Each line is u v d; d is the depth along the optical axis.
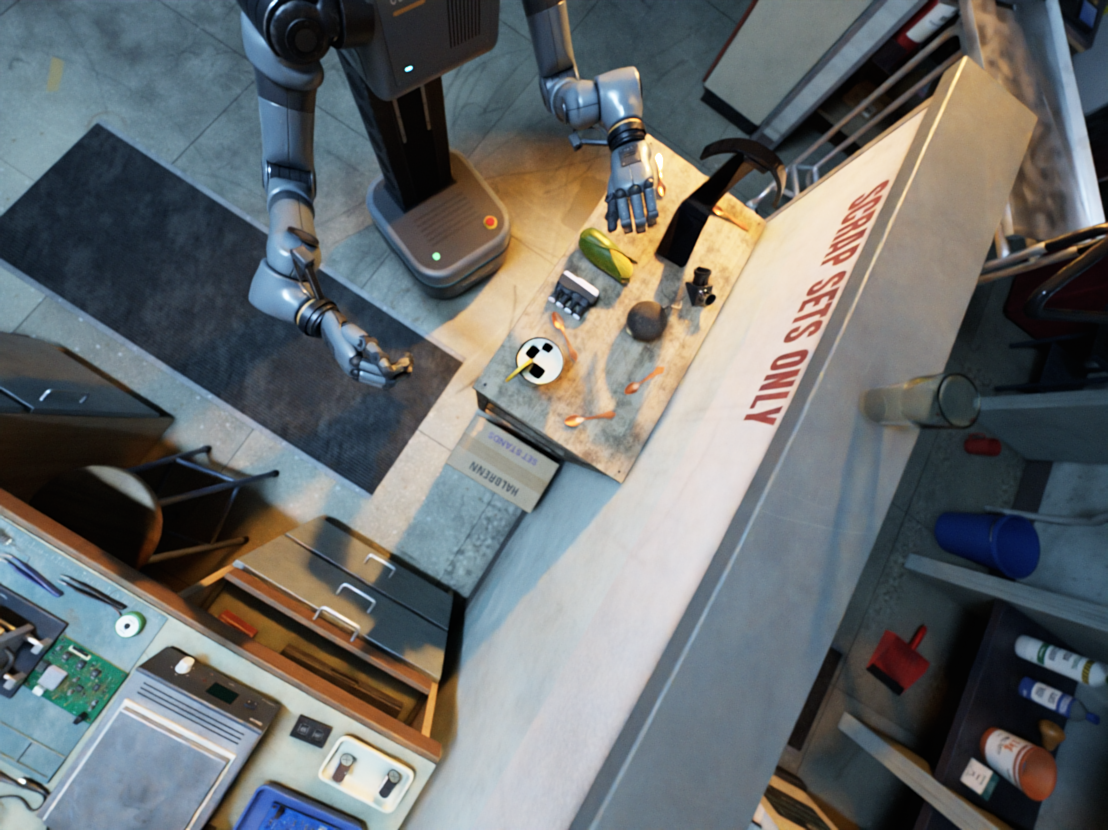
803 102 1.551
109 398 1.133
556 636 0.646
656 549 0.543
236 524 1.311
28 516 0.611
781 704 0.374
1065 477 1.760
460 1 0.588
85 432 1.029
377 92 0.651
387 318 1.472
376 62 0.593
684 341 0.835
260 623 0.793
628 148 0.595
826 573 0.398
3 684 0.565
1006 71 0.896
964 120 0.509
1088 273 1.698
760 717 0.369
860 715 1.617
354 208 1.498
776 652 0.379
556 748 0.470
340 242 1.475
